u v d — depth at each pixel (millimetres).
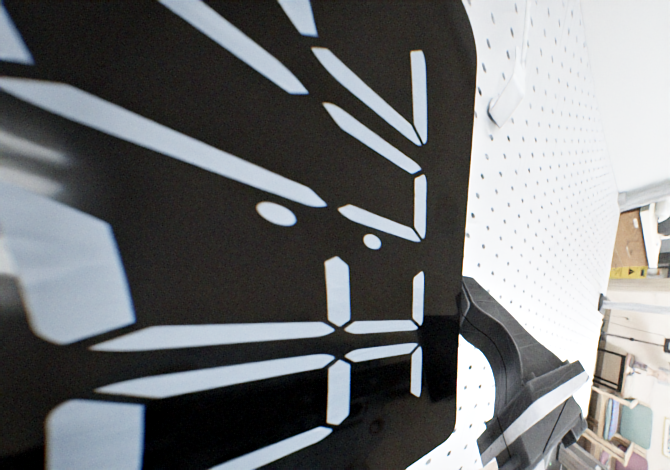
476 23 217
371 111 55
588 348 594
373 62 55
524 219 301
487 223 246
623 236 884
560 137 359
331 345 57
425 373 79
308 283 52
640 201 651
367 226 58
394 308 67
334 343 57
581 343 543
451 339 87
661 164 557
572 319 480
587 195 478
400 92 59
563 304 433
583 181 453
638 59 400
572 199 419
